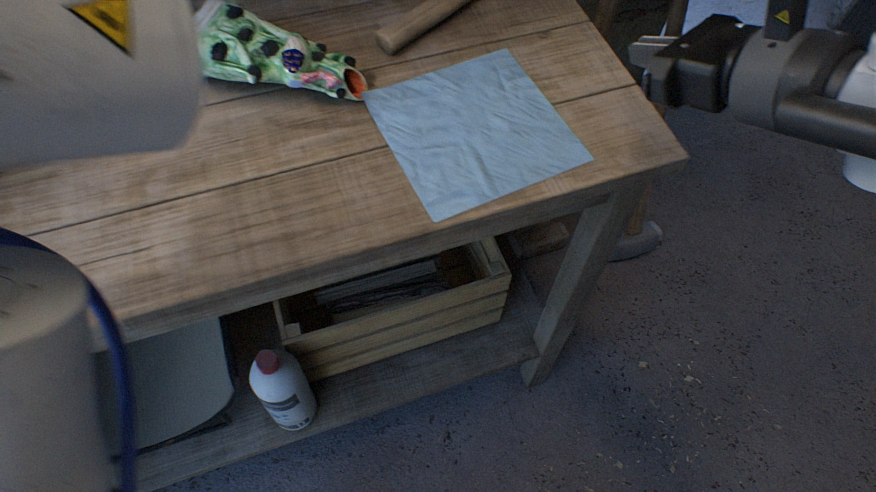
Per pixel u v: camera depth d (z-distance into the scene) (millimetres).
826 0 2149
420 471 1255
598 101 723
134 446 272
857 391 1378
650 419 1328
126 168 647
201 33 681
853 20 1920
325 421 1105
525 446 1289
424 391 1140
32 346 188
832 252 1578
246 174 648
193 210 621
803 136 464
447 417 1316
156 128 189
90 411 228
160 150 205
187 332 1136
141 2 174
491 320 1186
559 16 806
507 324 1219
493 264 1050
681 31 1152
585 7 1160
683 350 1418
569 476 1259
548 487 1246
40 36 155
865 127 425
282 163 657
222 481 1232
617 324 1448
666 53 565
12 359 184
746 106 520
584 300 1007
